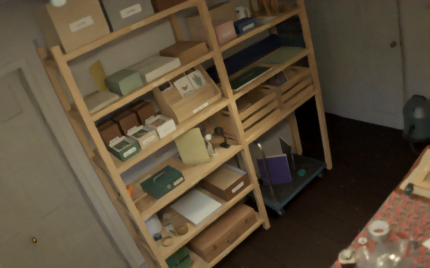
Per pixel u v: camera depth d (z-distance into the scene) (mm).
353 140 3795
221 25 2348
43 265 2592
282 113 2880
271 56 2983
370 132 3823
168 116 2401
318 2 3731
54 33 1750
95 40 1819
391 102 3618
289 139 3729
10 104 2242
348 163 3485
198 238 2783
